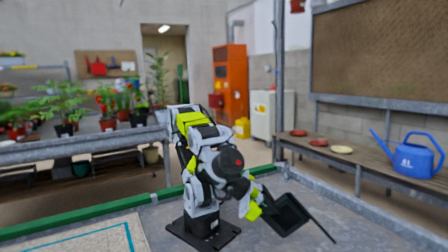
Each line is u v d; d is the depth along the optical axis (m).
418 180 1.621
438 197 1.629
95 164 2.363
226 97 4.606
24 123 1.897
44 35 4.094
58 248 0.649
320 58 3.125
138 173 2.109
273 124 3.598
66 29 4.209
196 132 0.538
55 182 2.002
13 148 1.577
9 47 3.930
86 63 4.372
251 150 3.570
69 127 1.761
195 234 0.659
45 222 0.711
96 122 2.382
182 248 0.633
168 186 2.158
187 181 0.661
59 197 2.444
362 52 2.627
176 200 0.869
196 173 0.536
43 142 1.641
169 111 0.701
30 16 3.976
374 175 1.873
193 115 0.661
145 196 0.833
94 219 0.763
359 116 2.859
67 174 2.096
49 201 2.375
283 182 0.967
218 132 0.574
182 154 0.683
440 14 2.004
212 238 0.651
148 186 2.588
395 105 2.366
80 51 4.319
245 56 4.685
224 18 5.390
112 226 0.731
